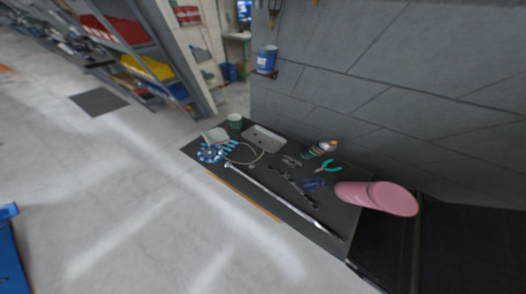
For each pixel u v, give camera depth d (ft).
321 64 1.526
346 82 1.547
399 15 0.949
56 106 6.609
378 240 1.324
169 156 4.845
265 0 1.297
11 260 2.863
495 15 0.769
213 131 1.896
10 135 5.323
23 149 4.901
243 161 1.647
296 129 3.053
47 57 10.736
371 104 1.610
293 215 1.269
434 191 2.325
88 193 3.938
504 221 0.853
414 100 1.337
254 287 2.782
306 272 2.947
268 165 1.494
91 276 2.833
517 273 0.702
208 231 3.397
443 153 1.647
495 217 0.891
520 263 0.716
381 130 1.847
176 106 5.974
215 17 5.688
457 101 1.171
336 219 1.255
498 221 0.870
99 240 3.229
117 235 3.301
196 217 3.595
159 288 2.743
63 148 4.970
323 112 2.147
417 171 2.139
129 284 2.770
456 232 0.976
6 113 6.183
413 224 1.192
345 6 1.051
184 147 1.768
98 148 5.006
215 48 6.750
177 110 6.067
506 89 0.972
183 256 3.074
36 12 7.409
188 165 4.622
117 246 3.164
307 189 1.426
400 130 1.694
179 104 4.539
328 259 3.097
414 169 2.137
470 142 1.387
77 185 4.084
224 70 7.664
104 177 4.270
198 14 3.311
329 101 1.902
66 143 5.125
